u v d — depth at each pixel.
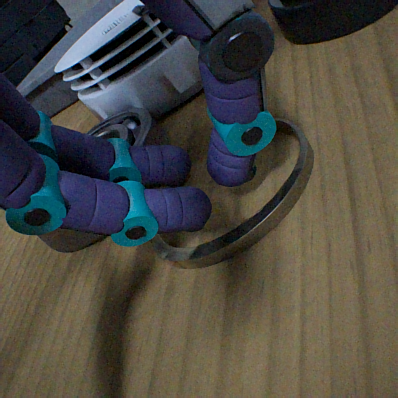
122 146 0.129
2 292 0.211
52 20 0.859
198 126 0.205
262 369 0.096
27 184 0.089
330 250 0.109
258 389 0.093
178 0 0.077
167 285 0.138
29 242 0.234
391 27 0.164
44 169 0.095
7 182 0.086
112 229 0.110
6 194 0.087
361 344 0.086
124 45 0.210
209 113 0.121
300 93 0.171
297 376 0.090
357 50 0.167
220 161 0.123
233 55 0.091
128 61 0.214
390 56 0.150
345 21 0.177
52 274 0.191
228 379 0.100
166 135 0.206
